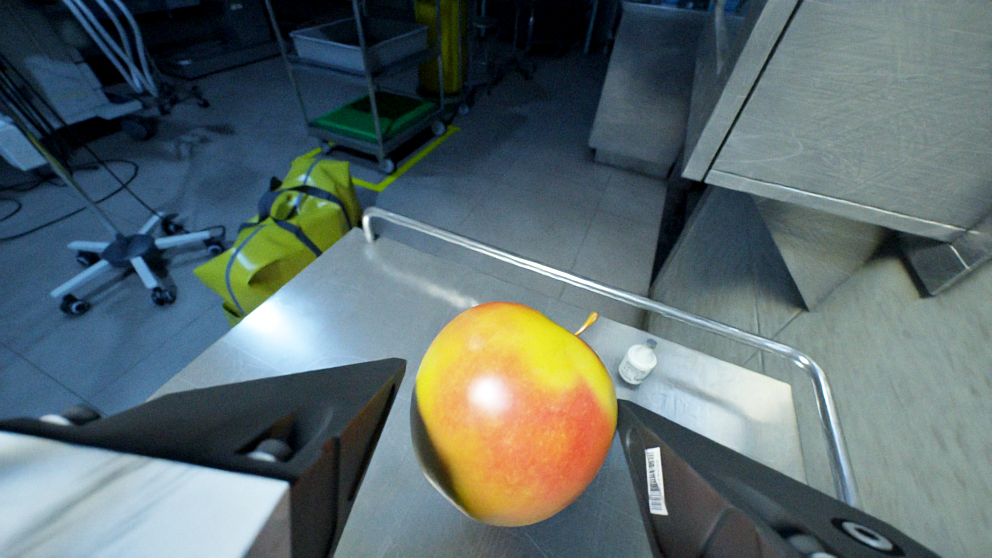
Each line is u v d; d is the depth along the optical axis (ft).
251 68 10.793
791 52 0.810
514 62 11.457
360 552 0.680
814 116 0.864
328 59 5.843
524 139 8.300
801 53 0.804
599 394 0.288
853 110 0.828
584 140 8.427
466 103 9.690
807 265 1.276
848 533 0.185
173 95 8.498
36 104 6.060
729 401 0.938
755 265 2.014
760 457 0.841
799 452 0.854
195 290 4.640
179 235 5.208
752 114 0.912
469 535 0.707
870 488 0.916
